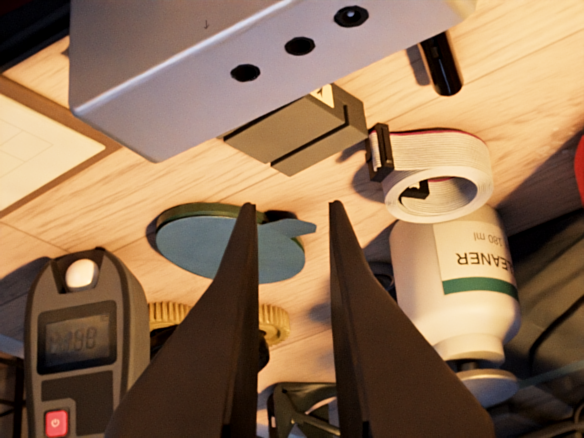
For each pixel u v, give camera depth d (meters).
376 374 0.200
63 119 0.517
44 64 0.486
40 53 0.479
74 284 0.621
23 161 0.542
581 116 0.557
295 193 0.600
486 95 0.534
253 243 0.235
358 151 0.569
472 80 0.523
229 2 0.330
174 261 0.635
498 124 0.557
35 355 0.602
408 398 0.194
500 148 0.577
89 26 0.367
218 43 0.329
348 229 0.238
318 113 0.501
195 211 0.595
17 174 0.551
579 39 0.501
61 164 0.547
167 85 0.345
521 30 0.492
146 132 0.366
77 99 0.356
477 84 0.526
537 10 0.481
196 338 0.209
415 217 0.581
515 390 0.599
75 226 0.611
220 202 0.601
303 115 0.501
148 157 0.379
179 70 0.338
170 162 0.563
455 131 0.550
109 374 0.586
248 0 0.326
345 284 0.222
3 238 0.616
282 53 0.335
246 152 0.524
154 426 0.190
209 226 0.604
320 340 0.776
